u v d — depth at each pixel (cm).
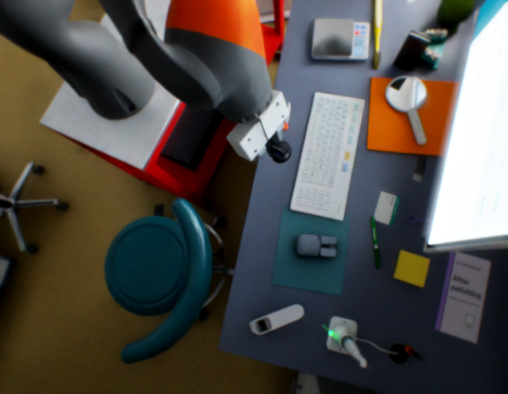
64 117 95.5
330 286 76.4
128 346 78.0
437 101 82.7
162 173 100.7
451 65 85.0
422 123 81.9
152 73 37.2
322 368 73.0
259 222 82.2
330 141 83.0
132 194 169.8
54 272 165.8
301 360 73.9
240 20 34.7
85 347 155.3
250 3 35.8
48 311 161.6
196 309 77.3
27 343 159.4
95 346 154.9
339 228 79.1
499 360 69.1
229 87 39.1
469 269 73.6
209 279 79.8
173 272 100.2
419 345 71.6
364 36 88.4
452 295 72.9
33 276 166.8
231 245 157.4
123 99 88.3
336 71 88.7
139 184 170.6
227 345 76.6
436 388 69.4
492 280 72.6
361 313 74.5
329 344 73.1
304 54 91.1
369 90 86.3
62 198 174.6
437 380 69.7
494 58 47.5
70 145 181.3
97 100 85.9
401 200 79.0
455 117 55.7
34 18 57.9
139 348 76.4
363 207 79.7
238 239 157.6
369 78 87.1
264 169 85.1
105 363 152.5
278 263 79.1
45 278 165.7
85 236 168.0
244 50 36.5
